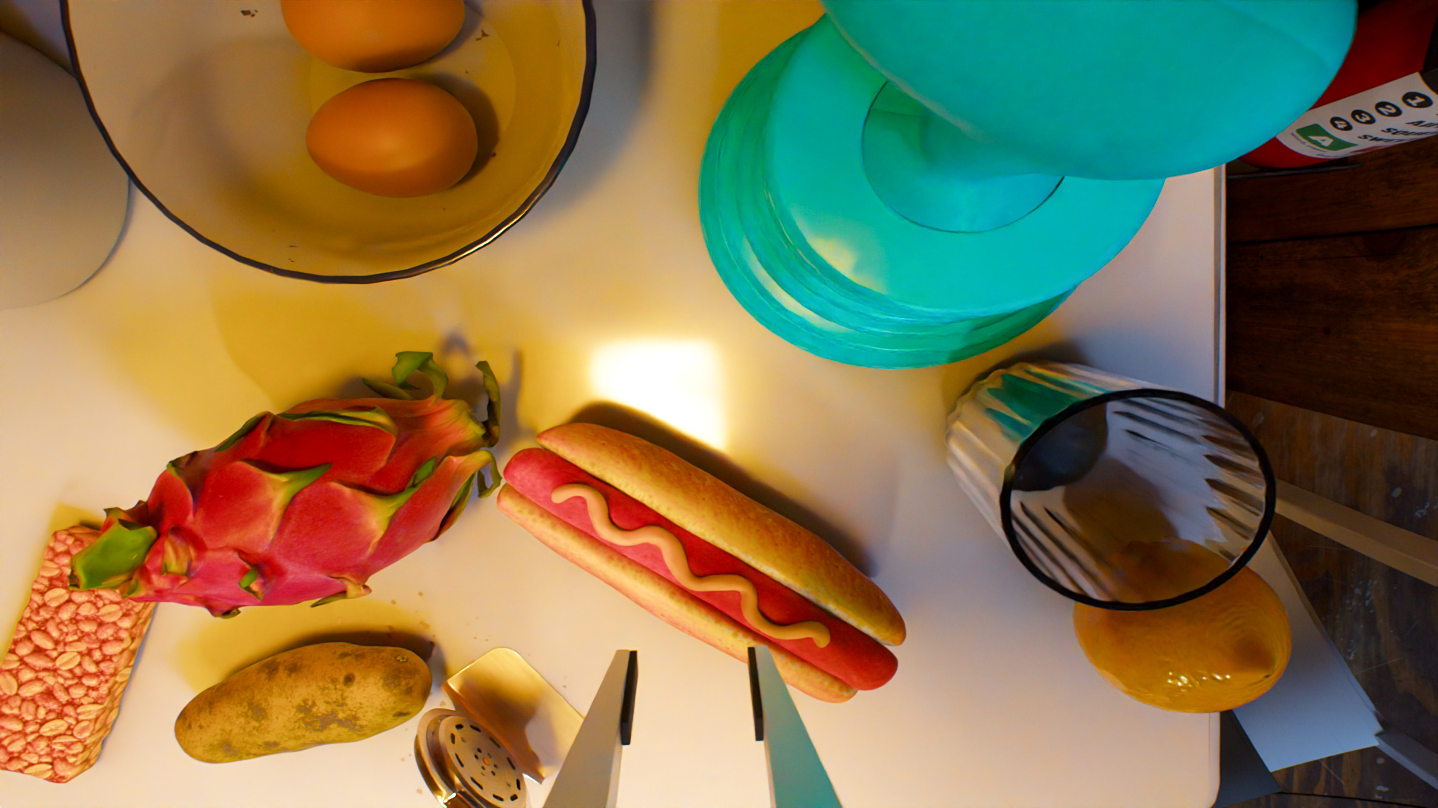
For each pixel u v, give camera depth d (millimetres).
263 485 267
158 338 344
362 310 334
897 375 319
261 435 278
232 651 367
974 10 89
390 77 312
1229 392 1172
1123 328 308
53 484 361
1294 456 1179
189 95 292
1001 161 132
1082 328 310
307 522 271
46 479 360
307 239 291
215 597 271
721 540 291
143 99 279
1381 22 493
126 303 343
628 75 309
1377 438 1164
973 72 95
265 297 337
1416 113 488
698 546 295
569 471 291
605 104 311
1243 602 260
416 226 306
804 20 300
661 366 327
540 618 351
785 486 331
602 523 285
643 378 328
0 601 373
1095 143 102
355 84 314
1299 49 93
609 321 326
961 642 335
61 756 367
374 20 272
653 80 308
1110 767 339
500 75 308
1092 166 108
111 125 269
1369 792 1255
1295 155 602
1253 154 636
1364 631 1213
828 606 294
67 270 322
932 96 101
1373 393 865
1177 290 304
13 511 365
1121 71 92
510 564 348
